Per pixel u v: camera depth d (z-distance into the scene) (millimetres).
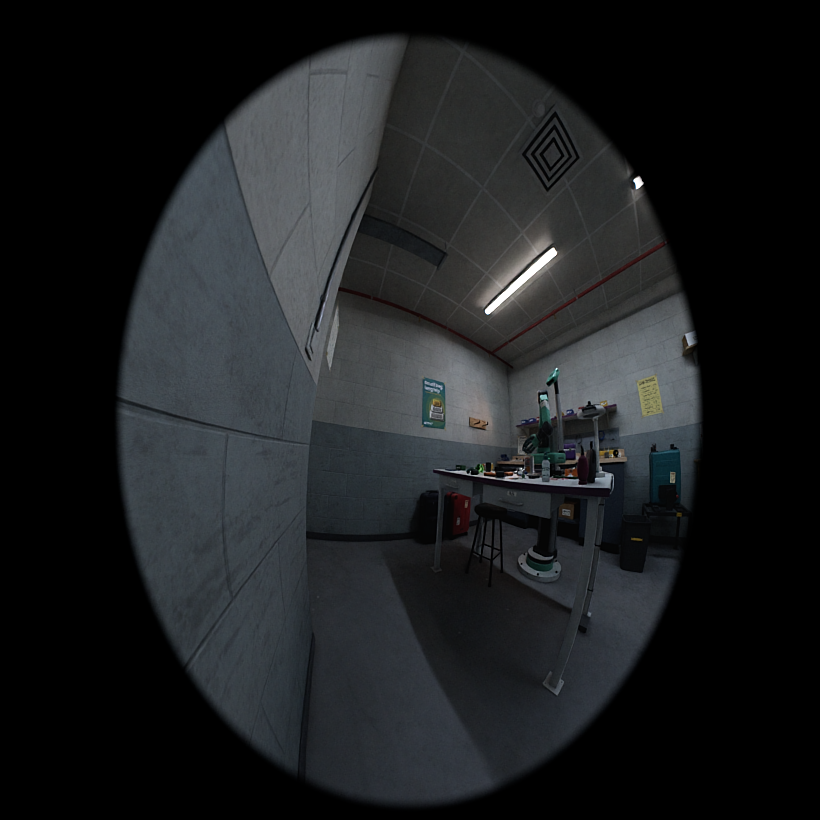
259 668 113
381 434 2006
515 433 2969
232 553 138
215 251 70
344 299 1991
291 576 381
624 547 558
